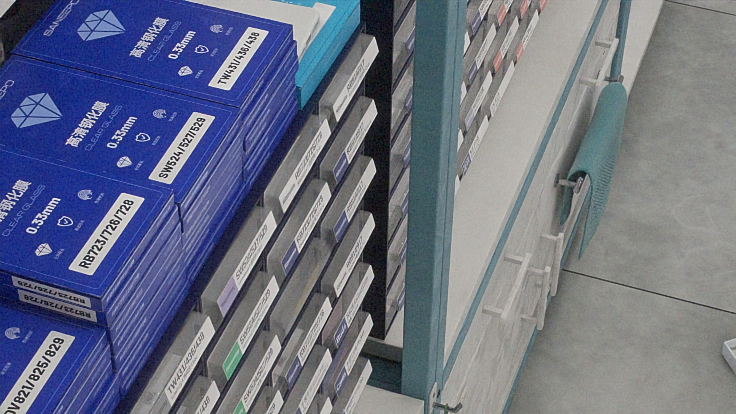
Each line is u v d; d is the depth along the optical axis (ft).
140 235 3.378
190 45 3.940
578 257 7.868
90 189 3.482
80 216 3.419
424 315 5.260
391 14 4.759
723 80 9.700
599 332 8.166
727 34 10.043
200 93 3.803
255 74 3.858
